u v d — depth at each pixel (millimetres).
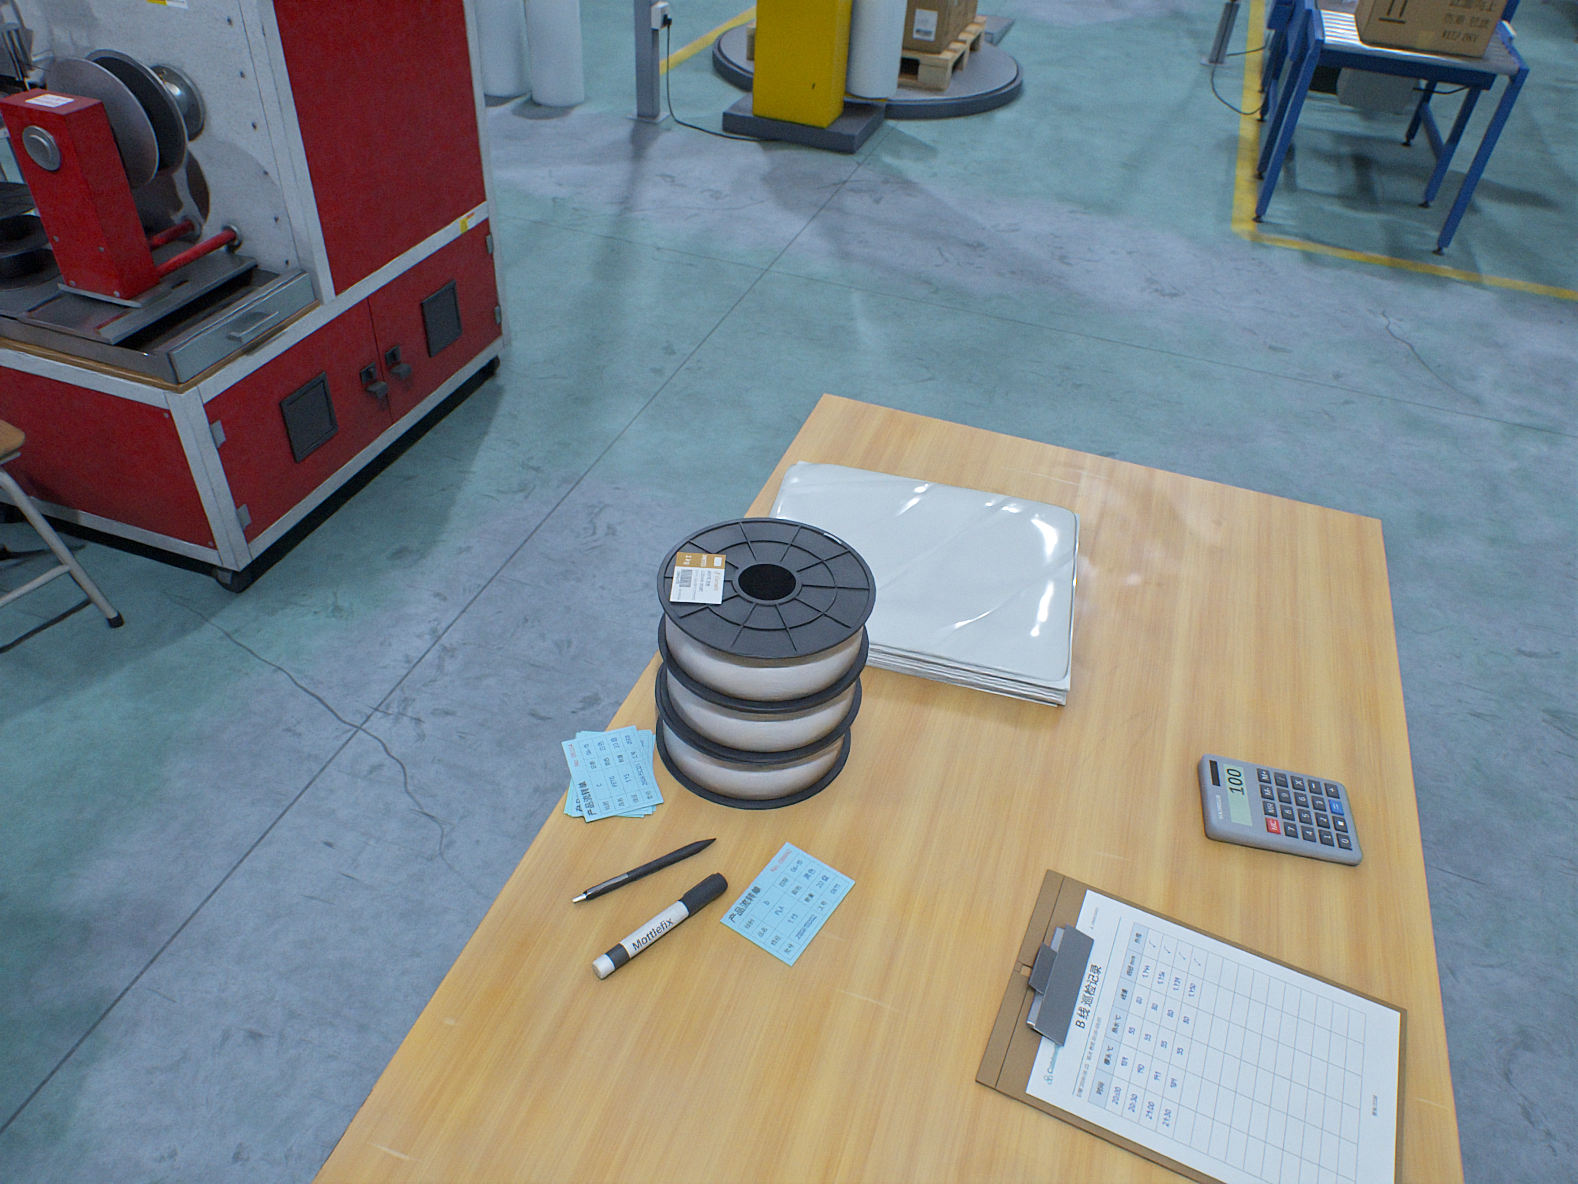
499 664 2255
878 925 979
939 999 929
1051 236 4177
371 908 1810
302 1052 1621
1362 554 1456
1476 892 1984
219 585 2380
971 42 5806
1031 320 3622
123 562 2416
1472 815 2122
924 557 1335
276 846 1888
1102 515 1484
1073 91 5665
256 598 2357
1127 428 3138
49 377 2102
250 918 1781
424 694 2178
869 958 954
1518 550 2808
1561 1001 1826
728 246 3908
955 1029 909
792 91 4654
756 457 2898
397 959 1744
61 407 2148
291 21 2040
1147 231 4280
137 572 2394
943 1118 853
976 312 3640
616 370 3193
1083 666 1254
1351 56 4421
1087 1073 884
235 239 2282
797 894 997
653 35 4676
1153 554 1425
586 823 1042
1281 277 4028
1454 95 6102
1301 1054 909
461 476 2745
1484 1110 1675
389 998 1694
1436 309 3904
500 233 3863
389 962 1739
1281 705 1228
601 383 3132
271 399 2243
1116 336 3575
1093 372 3378
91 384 2076
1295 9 4785
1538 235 4533
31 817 1899
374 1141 812
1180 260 4085
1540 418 3346
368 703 2151
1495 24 3827
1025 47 6269
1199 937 988
